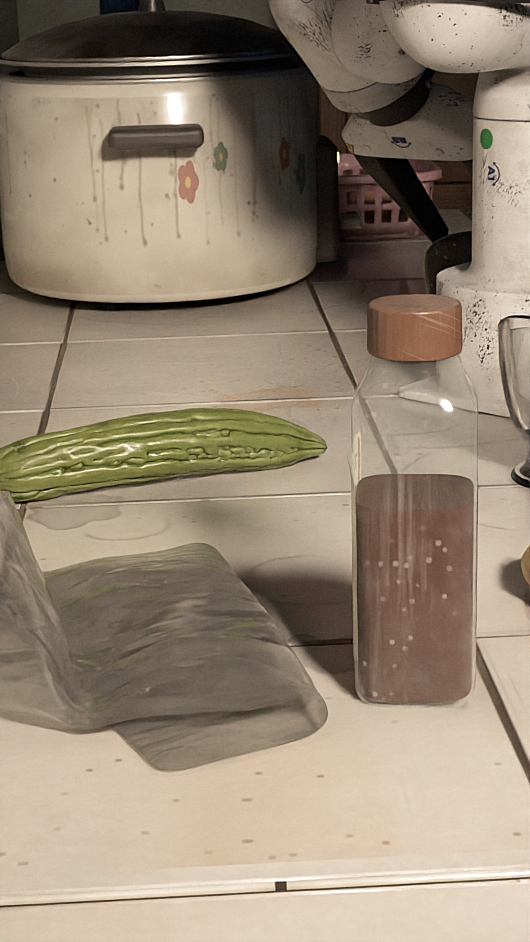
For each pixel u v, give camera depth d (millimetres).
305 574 777
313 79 1382
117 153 1298
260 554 805
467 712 632
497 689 652
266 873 525
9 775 593
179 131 1264
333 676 667
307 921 523
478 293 1016
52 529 849
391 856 533
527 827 548
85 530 846
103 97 1288
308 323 1305
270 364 1178
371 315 608
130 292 1332
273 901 520
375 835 546
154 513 869
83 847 544
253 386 1119
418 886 522
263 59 1331
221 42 1310
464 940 528
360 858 532
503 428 1004
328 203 1413
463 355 1036
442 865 527
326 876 523
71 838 549
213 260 1329
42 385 1139
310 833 548
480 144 1022
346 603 741
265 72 1319
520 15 923
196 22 1338
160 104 1286
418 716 630
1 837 551
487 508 861
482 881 523
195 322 1321
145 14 1360
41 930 519
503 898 524
